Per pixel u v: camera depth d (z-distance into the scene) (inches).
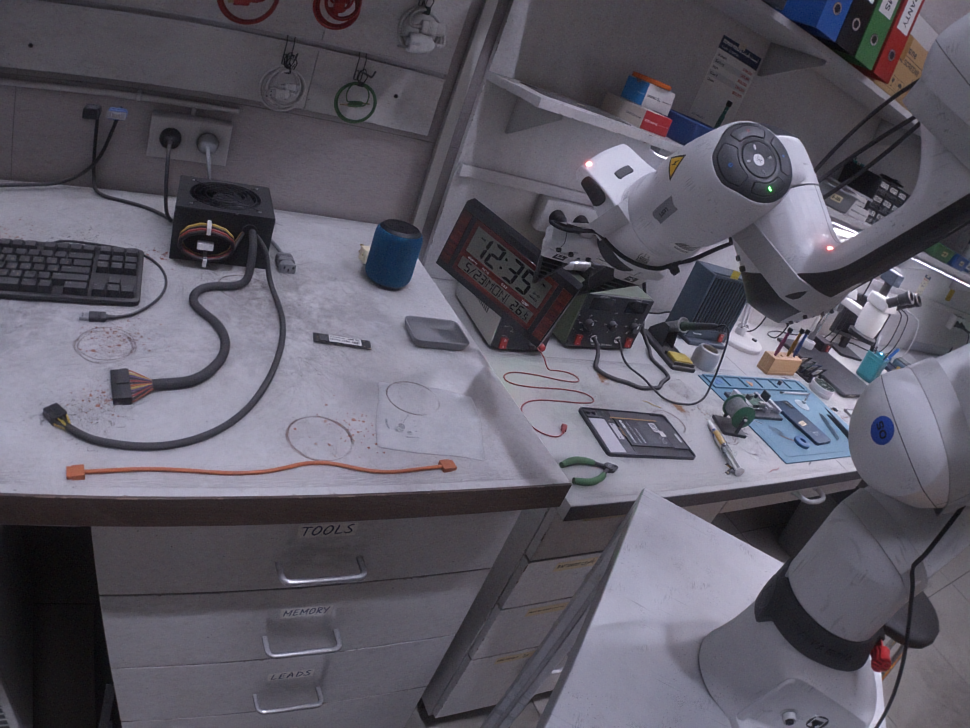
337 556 28.62
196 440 23.27
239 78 38.91
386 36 41.10
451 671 45.99
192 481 21.74
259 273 36.74
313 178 45.98
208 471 22.24
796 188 19.91
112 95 36.15
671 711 20.98
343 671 35.27
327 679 35.20
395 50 41.94
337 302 36.88
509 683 49.18
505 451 29.90
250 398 26.87
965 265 77.90
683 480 40.22
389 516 25.60
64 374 23.66
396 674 37.87
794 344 63.14
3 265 26.92
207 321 30.50
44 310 26.56
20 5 30.14
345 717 39.26
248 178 43.96
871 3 40.50
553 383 45.62
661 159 56.42
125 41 34.35
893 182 67.06
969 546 111.35
